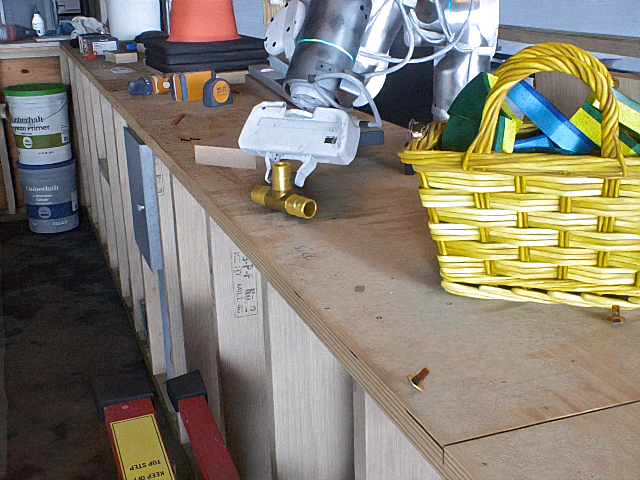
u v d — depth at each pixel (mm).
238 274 1668
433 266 1091
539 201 907
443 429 715
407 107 6019
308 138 1307
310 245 1186
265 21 6782
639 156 909
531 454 676
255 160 1623
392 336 892
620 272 920
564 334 886
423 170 926
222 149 1650
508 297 971
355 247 1172
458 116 991
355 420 979
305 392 1354
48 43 4522
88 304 3546
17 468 2402
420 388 773
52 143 4382
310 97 1329
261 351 1734
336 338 908
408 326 915
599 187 886
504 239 942
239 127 2047
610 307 940
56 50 4583
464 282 1034
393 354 852
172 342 2321
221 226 1394
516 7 5654
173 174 1765
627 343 862
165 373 2842
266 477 1825
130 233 3056
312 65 1317
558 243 928
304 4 1426
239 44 2803
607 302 933
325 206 1372
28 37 4871
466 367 821
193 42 2796
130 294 3385
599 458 668
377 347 869
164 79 2590
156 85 2579
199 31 2813
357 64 1472
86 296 3633
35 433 2578
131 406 1402
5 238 4450
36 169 4382
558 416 730
